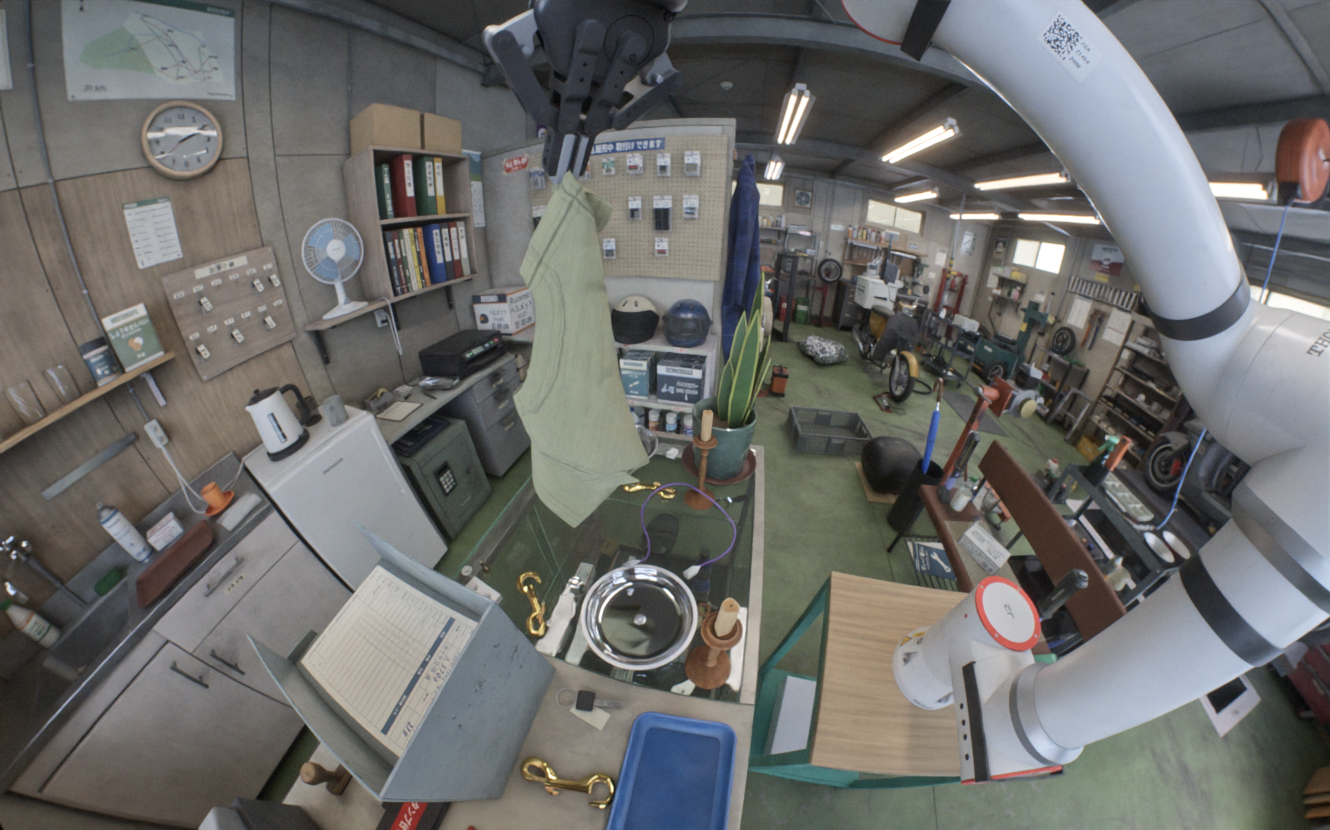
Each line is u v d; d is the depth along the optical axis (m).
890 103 1.610
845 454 2.154
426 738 0.115
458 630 0.231
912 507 1.437
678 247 1.628
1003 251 3.666
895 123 1.925
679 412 2.028
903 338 2.771
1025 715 0.130
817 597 0.591
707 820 0.171
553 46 0.095
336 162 0.703
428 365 1.444
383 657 0.185
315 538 0.635
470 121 1.306
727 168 1.375
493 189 1.612
